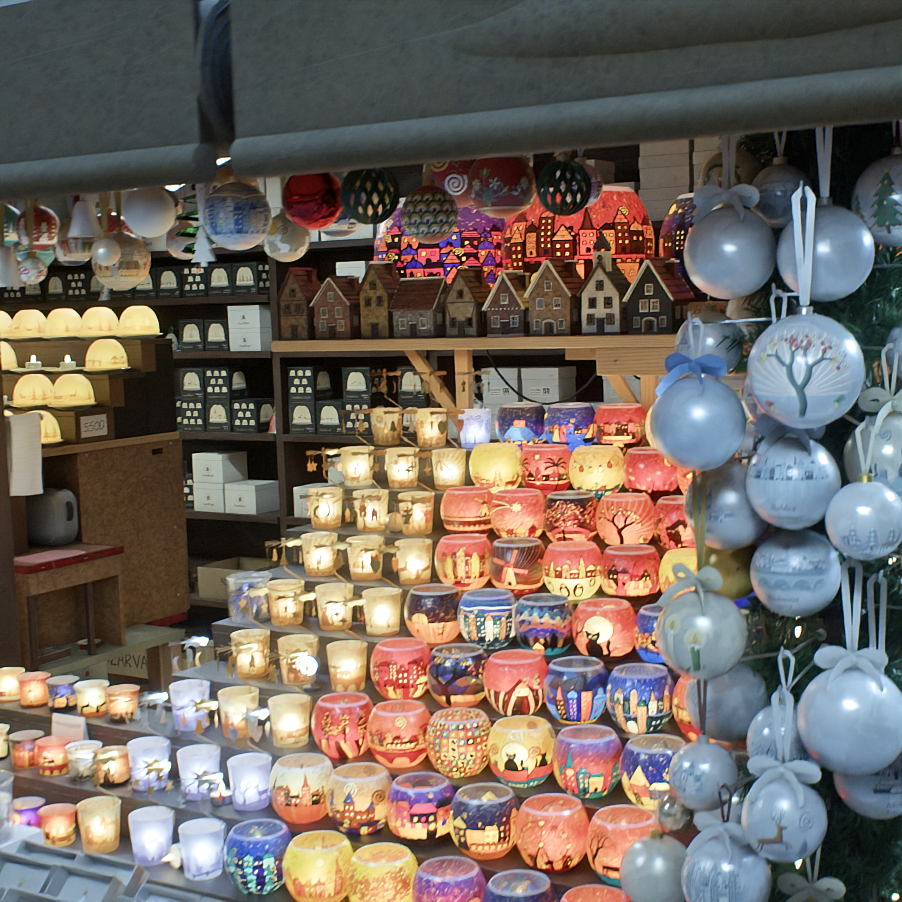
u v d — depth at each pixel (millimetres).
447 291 2949
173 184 1030
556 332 2834
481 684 2519
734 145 1600
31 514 3536
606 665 2483
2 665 3161
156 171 1024
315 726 2516
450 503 2898
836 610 1744
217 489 5041
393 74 925
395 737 2428
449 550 2765
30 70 1089
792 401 1469
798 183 1612
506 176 1715
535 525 2835
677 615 1619
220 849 2403
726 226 1573
